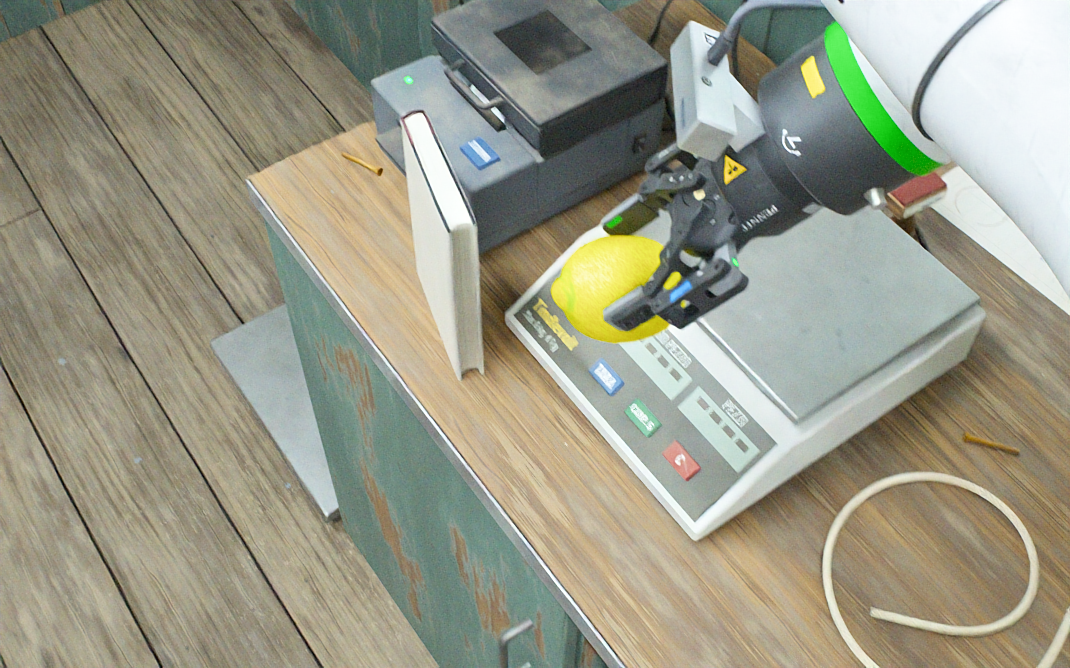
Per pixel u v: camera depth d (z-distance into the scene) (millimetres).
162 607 1987
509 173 1177
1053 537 1056
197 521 2085
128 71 2792
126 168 2601
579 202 1295
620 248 798
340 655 1942
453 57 1242
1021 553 1047
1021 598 1021
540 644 1207
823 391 1024
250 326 2240
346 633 1965
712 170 718
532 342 1148
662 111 1259
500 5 1258
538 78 1188
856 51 640
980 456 1107
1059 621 1008
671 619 1008
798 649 993
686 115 661
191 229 2494
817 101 657
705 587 1026
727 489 1026
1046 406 1142
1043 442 1117
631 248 800
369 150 1340
